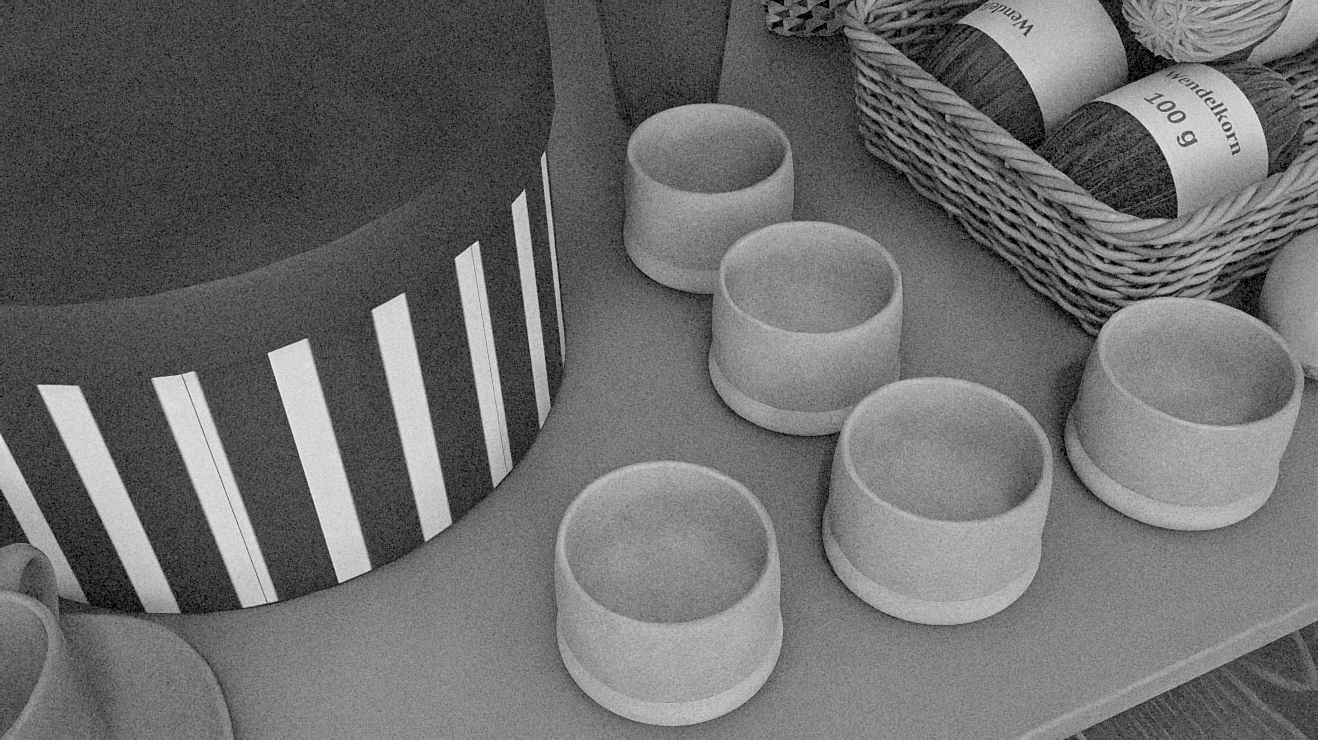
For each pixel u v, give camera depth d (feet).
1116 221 1.987
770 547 1.661
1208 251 2.095
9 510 1.758
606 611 1.601
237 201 1.579
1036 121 2.355
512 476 2.031
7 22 1.881
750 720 1.730
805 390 1.990
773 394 2.013
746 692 1.711
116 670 1.777
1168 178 2.128
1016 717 1.723
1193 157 2.124
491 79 1.747
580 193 2.516
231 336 1.528
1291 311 2.033
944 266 2.342
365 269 1.567
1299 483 1.980
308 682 1.788
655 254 2.278
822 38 2.871
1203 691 2.379
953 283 2.311
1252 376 1.974
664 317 2.270
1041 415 2.090
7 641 1.604
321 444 1.711
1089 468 1.945
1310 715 2.341
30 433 1.623
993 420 1.870
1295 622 1.847
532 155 1.776
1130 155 2.118
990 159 2.193
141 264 1.503
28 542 1.801
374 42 1.818
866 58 2.382
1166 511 1.888
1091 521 1.941
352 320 1.595
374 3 1.891
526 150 1.750
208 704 1.712
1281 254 2.088
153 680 1.762
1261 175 2.187
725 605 1.810
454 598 1.877
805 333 1.928
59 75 1.782
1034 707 1.732
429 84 1.743
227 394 1.602
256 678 1.794
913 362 2.179
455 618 1.853
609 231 2.435
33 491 1.706
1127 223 1.978
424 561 1.923
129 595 1.835
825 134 2.626
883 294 2.102
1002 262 2.346
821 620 1.835
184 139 1.671
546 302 2.003
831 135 2.623
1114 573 1.876
